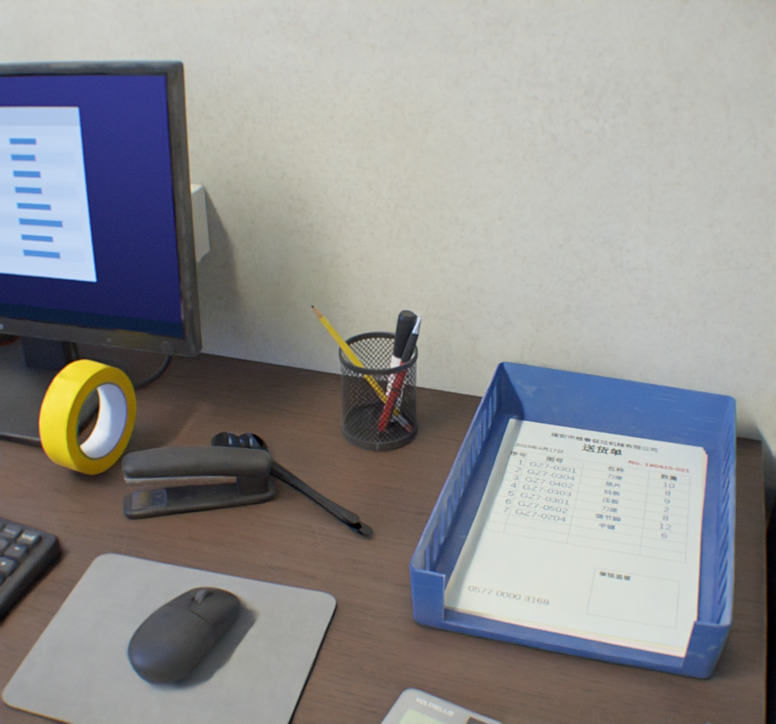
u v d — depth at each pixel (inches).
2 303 38.50
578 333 39.83
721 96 33.15
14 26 40.04
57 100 33.67
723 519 33.24
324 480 37.28
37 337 42.96
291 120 38.72
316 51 36.86
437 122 36.97
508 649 29.60
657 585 31.64
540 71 34.74
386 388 41.10
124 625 30.09
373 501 36.15
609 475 37.07
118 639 29.54
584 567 32.49
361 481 37.23
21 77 33.57
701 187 35.13
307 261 41.94
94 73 32.86
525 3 33.57
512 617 30.46
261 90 38.40
